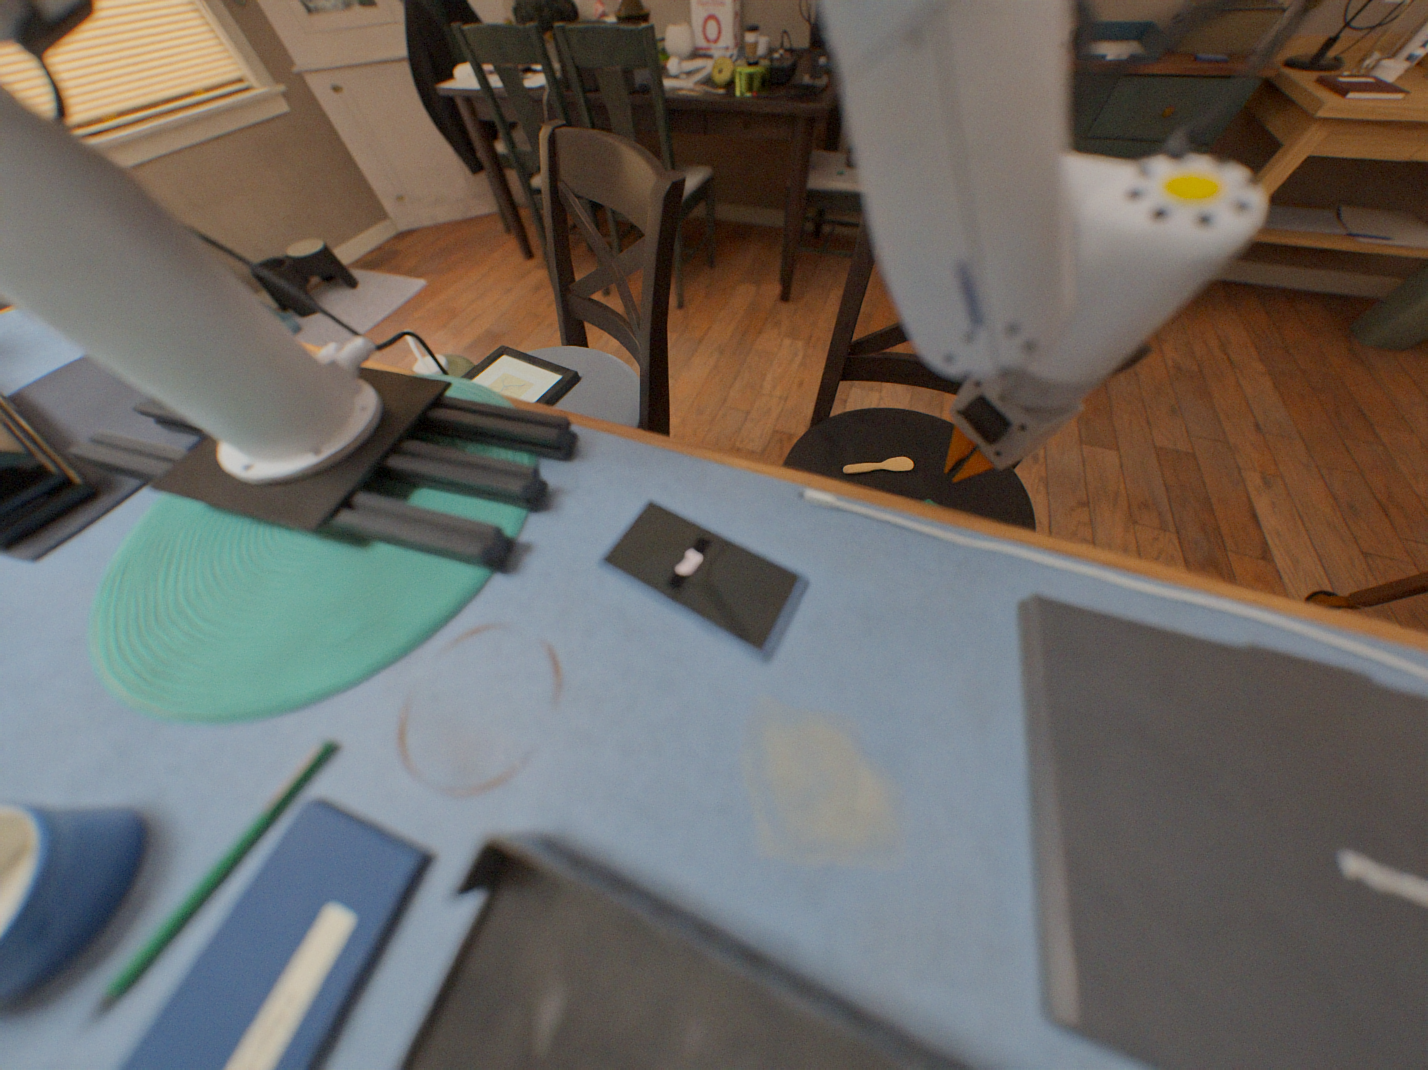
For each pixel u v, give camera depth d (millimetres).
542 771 249
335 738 264
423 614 302
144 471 355
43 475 357
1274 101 1533
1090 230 224
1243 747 222
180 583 326
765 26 1964
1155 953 181
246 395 290
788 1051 183
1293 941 182
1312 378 1678
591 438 400
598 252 747
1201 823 205
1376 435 1505
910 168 174
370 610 306
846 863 220
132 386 471
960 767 241
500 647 292
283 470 326
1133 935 185
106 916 217
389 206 2714
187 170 1932
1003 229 174
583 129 663
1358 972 176
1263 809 207
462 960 202
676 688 272
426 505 360
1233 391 1658
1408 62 1331
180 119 1848
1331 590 1202
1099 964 180
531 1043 187
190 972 199
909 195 180
